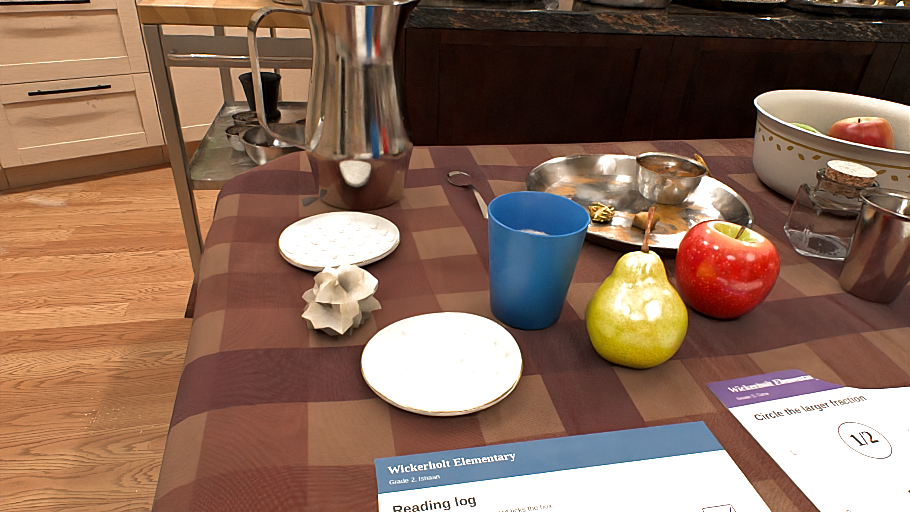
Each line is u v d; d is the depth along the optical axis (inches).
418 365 15.92
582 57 44.48
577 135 47.72
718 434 14.57
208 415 13.77
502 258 16.66
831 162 22.40
